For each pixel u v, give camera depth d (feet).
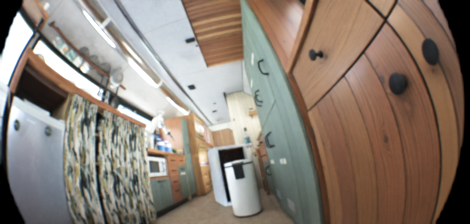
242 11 3.374
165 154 6.480
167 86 8.182
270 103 3.102
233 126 9.812
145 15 3.845
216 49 5.323
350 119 0.868
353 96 0.797
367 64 0.590
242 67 8.094
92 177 2.101
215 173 6.535
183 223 3.813
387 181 0.452
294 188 2.285
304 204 1.811
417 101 0.260
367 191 0.634
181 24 4.713
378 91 0.547
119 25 3.741
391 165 0.443
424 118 0.214
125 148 3.734
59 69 2.415
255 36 2.900
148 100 7.944
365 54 0.588
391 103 0.454
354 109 0.807
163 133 9.452
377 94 0.560
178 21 4.549
